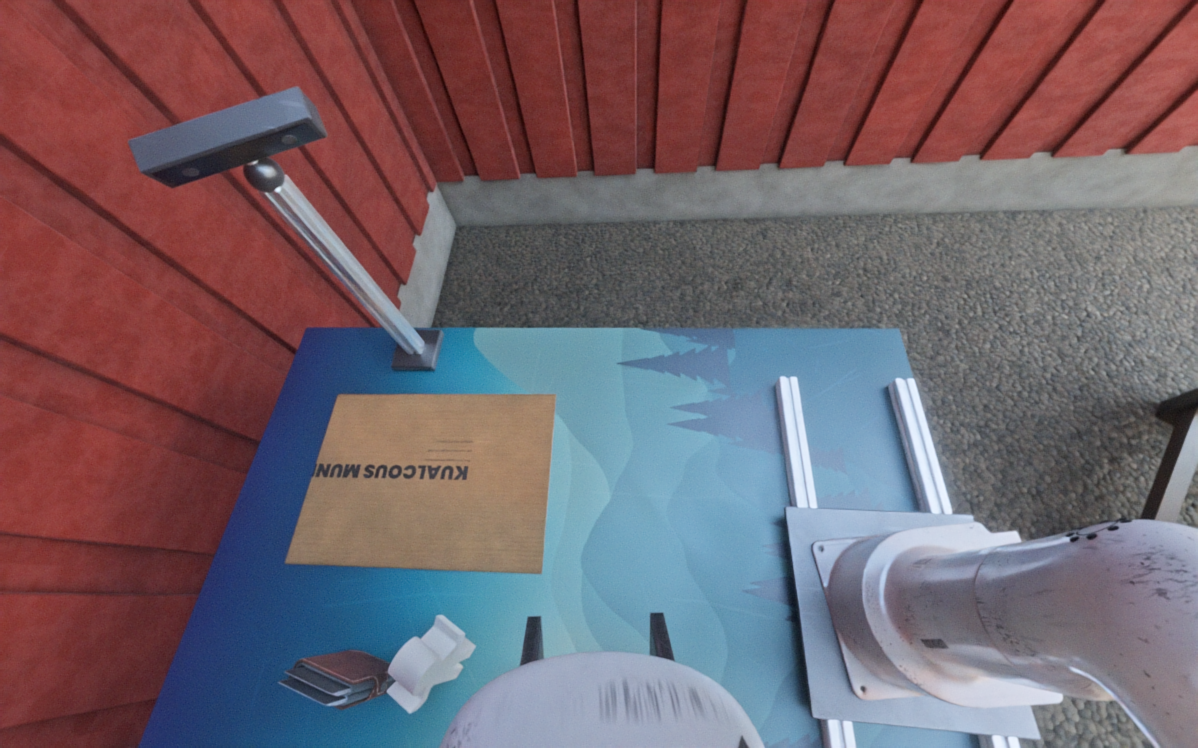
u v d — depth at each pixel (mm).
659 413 554
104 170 603
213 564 523
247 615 494
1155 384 1256
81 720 598
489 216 1737
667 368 580
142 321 650
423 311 1524
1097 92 1215
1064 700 974
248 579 511
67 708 568
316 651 472
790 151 1403
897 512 454
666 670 100
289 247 947
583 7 1092
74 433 573
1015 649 246
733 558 474
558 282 1618
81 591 597
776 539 478
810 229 1617
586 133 1409
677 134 1374
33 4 545
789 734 405
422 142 1450
